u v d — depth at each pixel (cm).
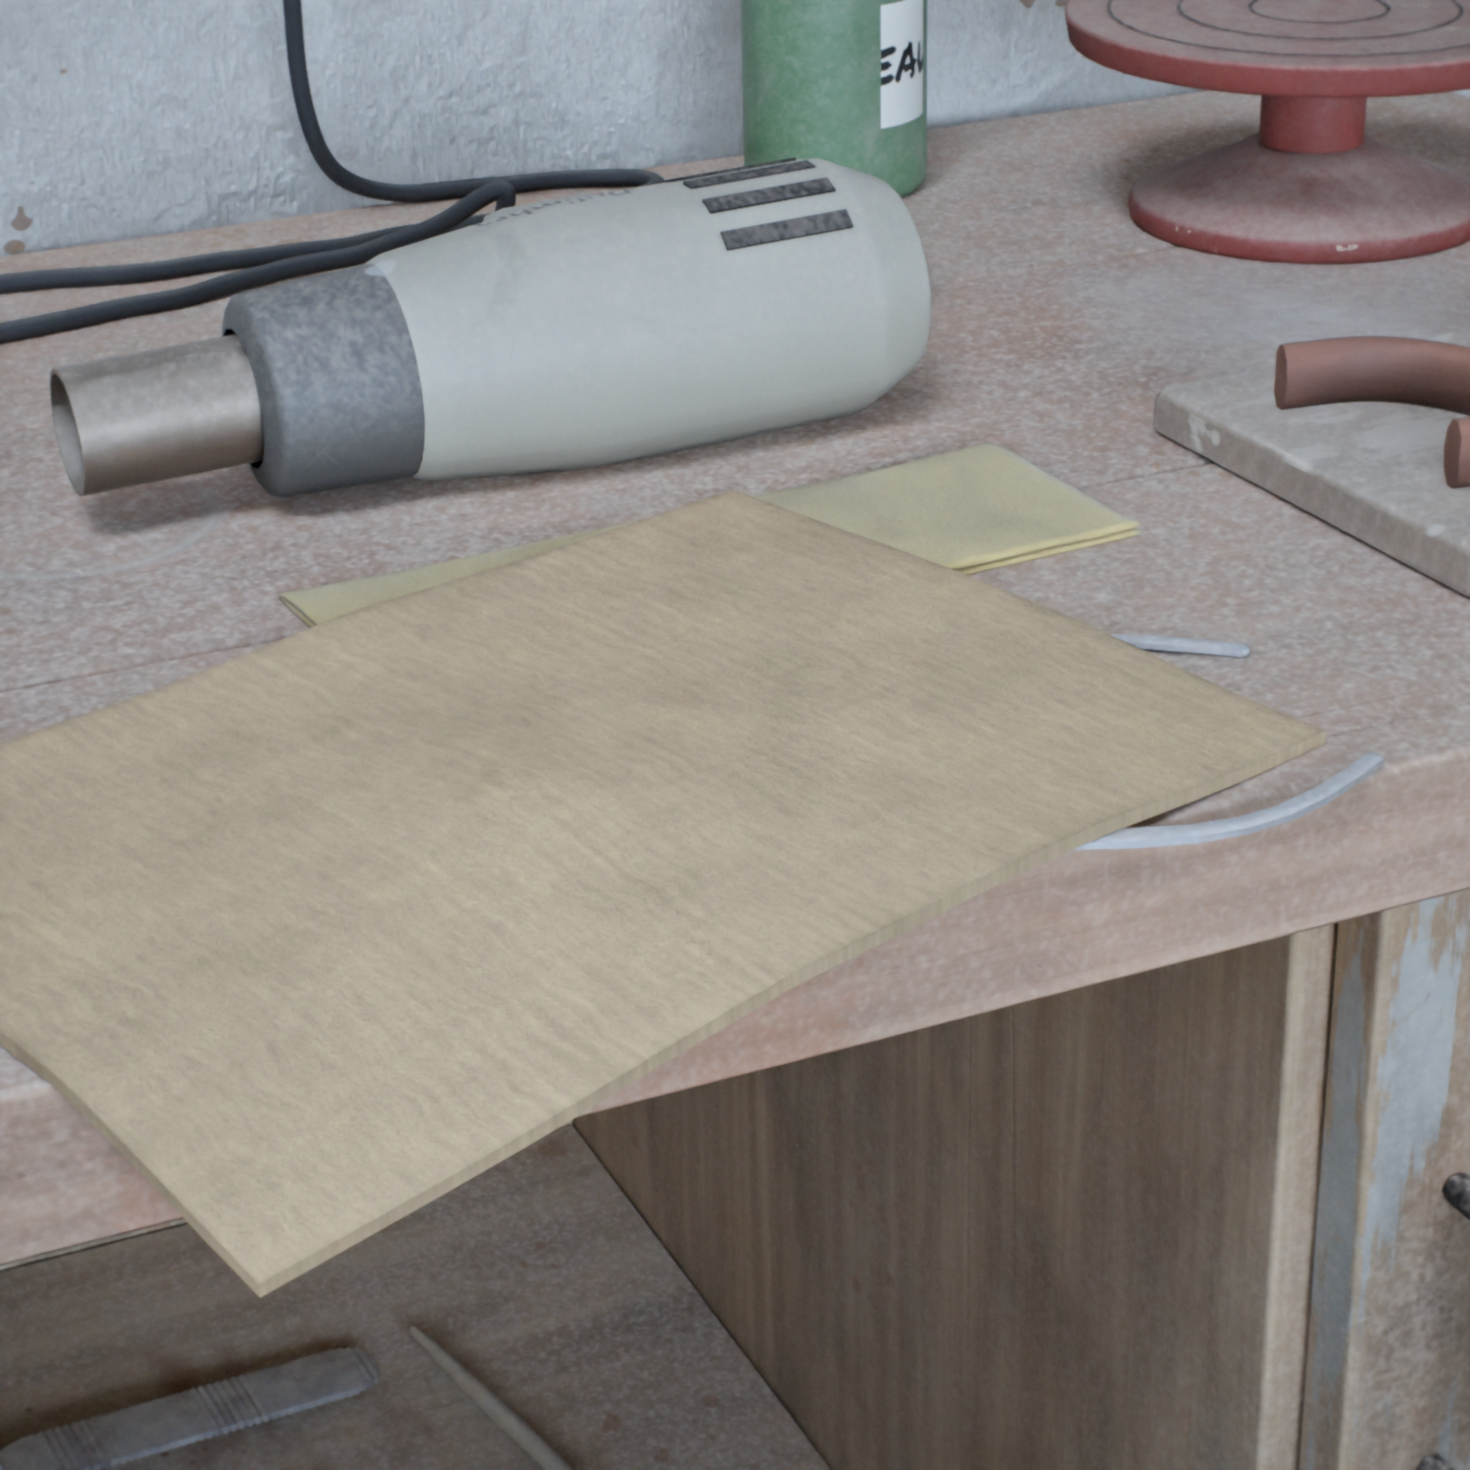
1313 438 86.0
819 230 88.1
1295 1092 78.1
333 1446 115.1
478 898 63.8
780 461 89.6
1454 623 77.8
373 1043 59.8
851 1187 106.4
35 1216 60.2
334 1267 125.5
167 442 83.5
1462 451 81.6
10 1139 59.3
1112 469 88.4
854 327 88.6
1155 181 111.9
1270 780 69.9
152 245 111.5
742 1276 118.7
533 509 86.5
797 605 77.8
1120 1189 87.4
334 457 84.7
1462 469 81.8
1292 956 76.4
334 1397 117.2
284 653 76.1
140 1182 60.9
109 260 109.9
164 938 63.2
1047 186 116.0
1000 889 67.1
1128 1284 88.1
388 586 80.7
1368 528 82.1
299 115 111.7
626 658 75.0
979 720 71.7
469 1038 60.0
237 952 62.5
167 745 71.8
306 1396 116.9
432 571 81.9
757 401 88.7
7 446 92.3
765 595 78.4
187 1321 122.4
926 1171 100.1
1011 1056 92.4
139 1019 60.4
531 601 78.5
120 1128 57.5
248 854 66.3
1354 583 80.3
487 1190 130.4
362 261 107.4
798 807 67.4
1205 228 107.3
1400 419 87.2
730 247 87.1
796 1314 114.0
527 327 85.1
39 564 83.6
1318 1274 80.3
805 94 111.2
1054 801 67.8
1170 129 123.3
